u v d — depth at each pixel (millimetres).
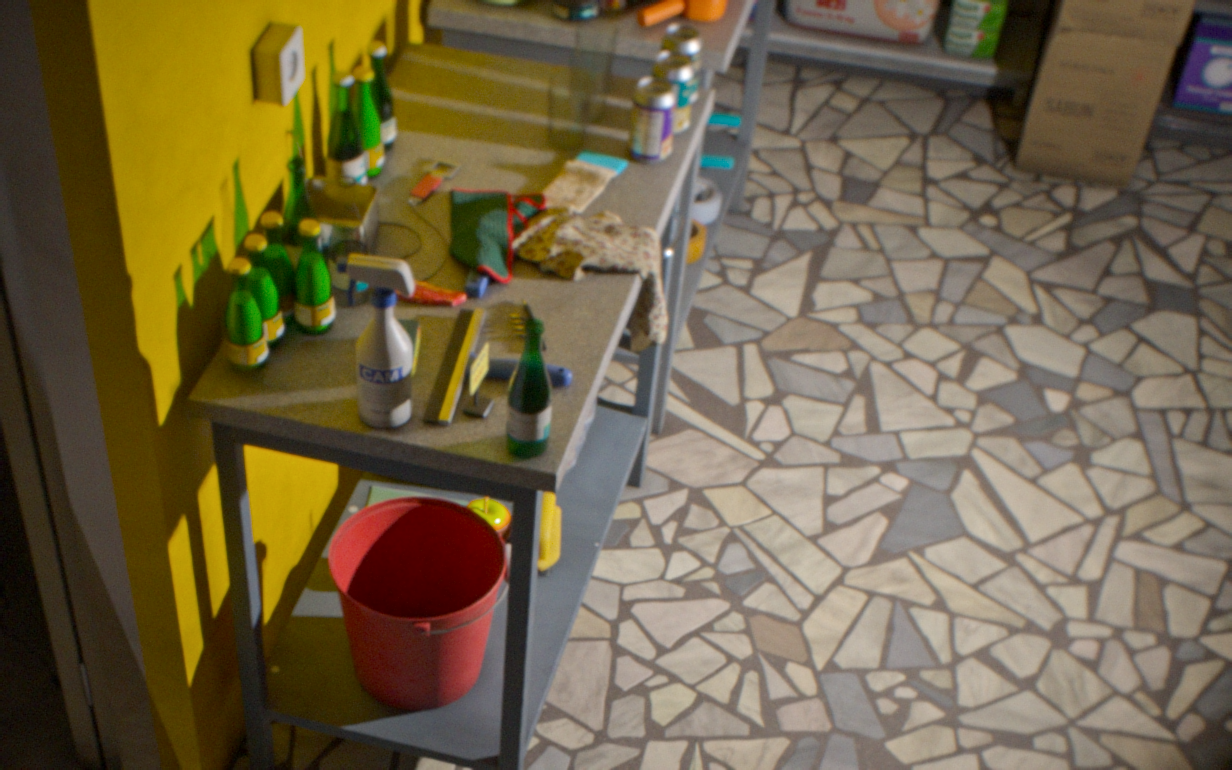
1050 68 4112
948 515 3566
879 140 4409
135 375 2398
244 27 2440
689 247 3767
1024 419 3746
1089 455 3675
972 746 3191
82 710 3046
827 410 3771
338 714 3014
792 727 3222
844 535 3533
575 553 3251
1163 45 3998
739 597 3430
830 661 3323
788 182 4301
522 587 2607
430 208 2792
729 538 3532
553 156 2879
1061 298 4004
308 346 2579
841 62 4563
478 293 2637
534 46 3175
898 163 4347
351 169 2746
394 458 2471
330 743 3211
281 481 3073
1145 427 3726
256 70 2505
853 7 4454
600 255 2667
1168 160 4342
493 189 2823
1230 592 3424
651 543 3524
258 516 2999
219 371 2546
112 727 3057
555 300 2642
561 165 2863
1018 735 3206
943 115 4478
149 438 2478
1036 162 4288
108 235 2234
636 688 3286
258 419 2498
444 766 3173
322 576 3220
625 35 3093
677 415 3767
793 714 3242
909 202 4242
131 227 2245
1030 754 3177
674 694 3275
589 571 3222
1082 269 4071
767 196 4265
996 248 4124
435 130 2930
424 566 3071
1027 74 4409
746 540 3527
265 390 2518
